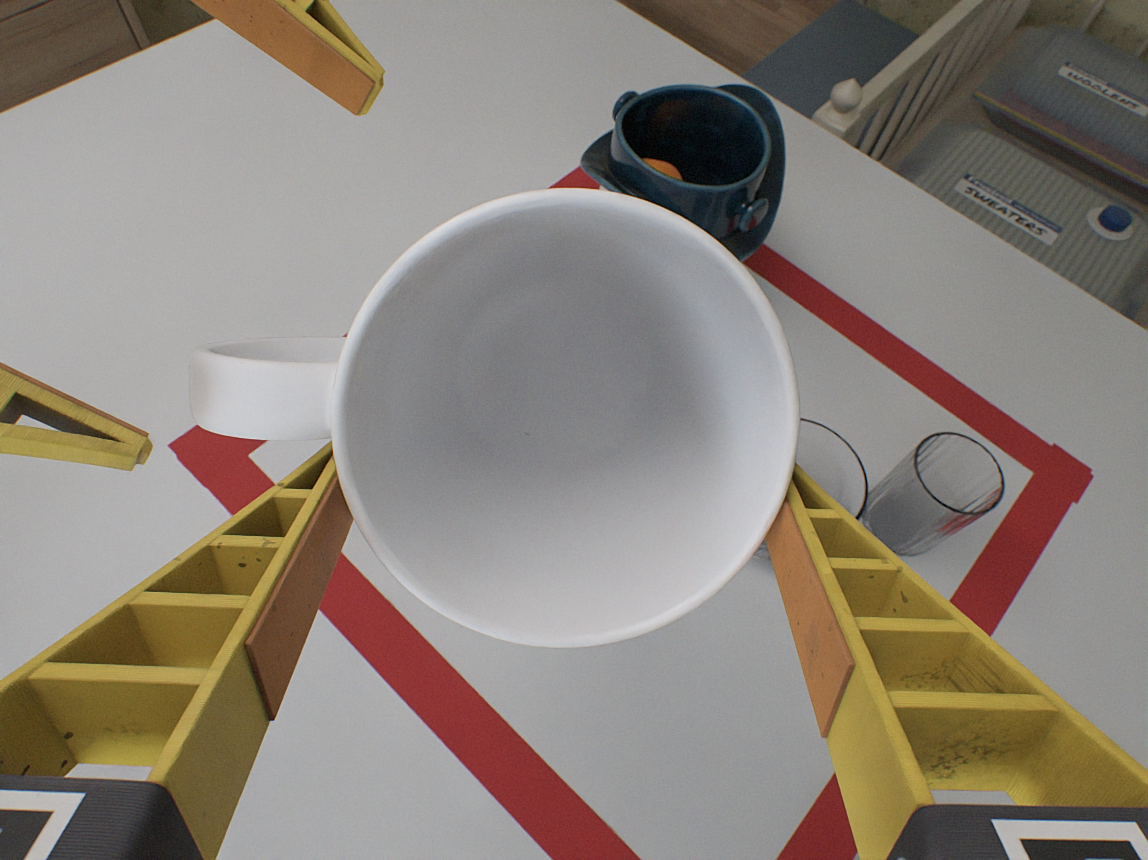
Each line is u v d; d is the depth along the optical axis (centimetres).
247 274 65.5
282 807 45.5
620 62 85.3
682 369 20.3
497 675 50.5
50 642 49.0
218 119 75.0
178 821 8.8
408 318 16.5
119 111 74.3
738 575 55.6
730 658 52.5
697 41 228.4
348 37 16.4
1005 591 56.8
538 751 48.4
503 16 87.8
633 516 19.2
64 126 72.6
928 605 12.0
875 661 11.6
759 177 51.7
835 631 11.3
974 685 11.3
